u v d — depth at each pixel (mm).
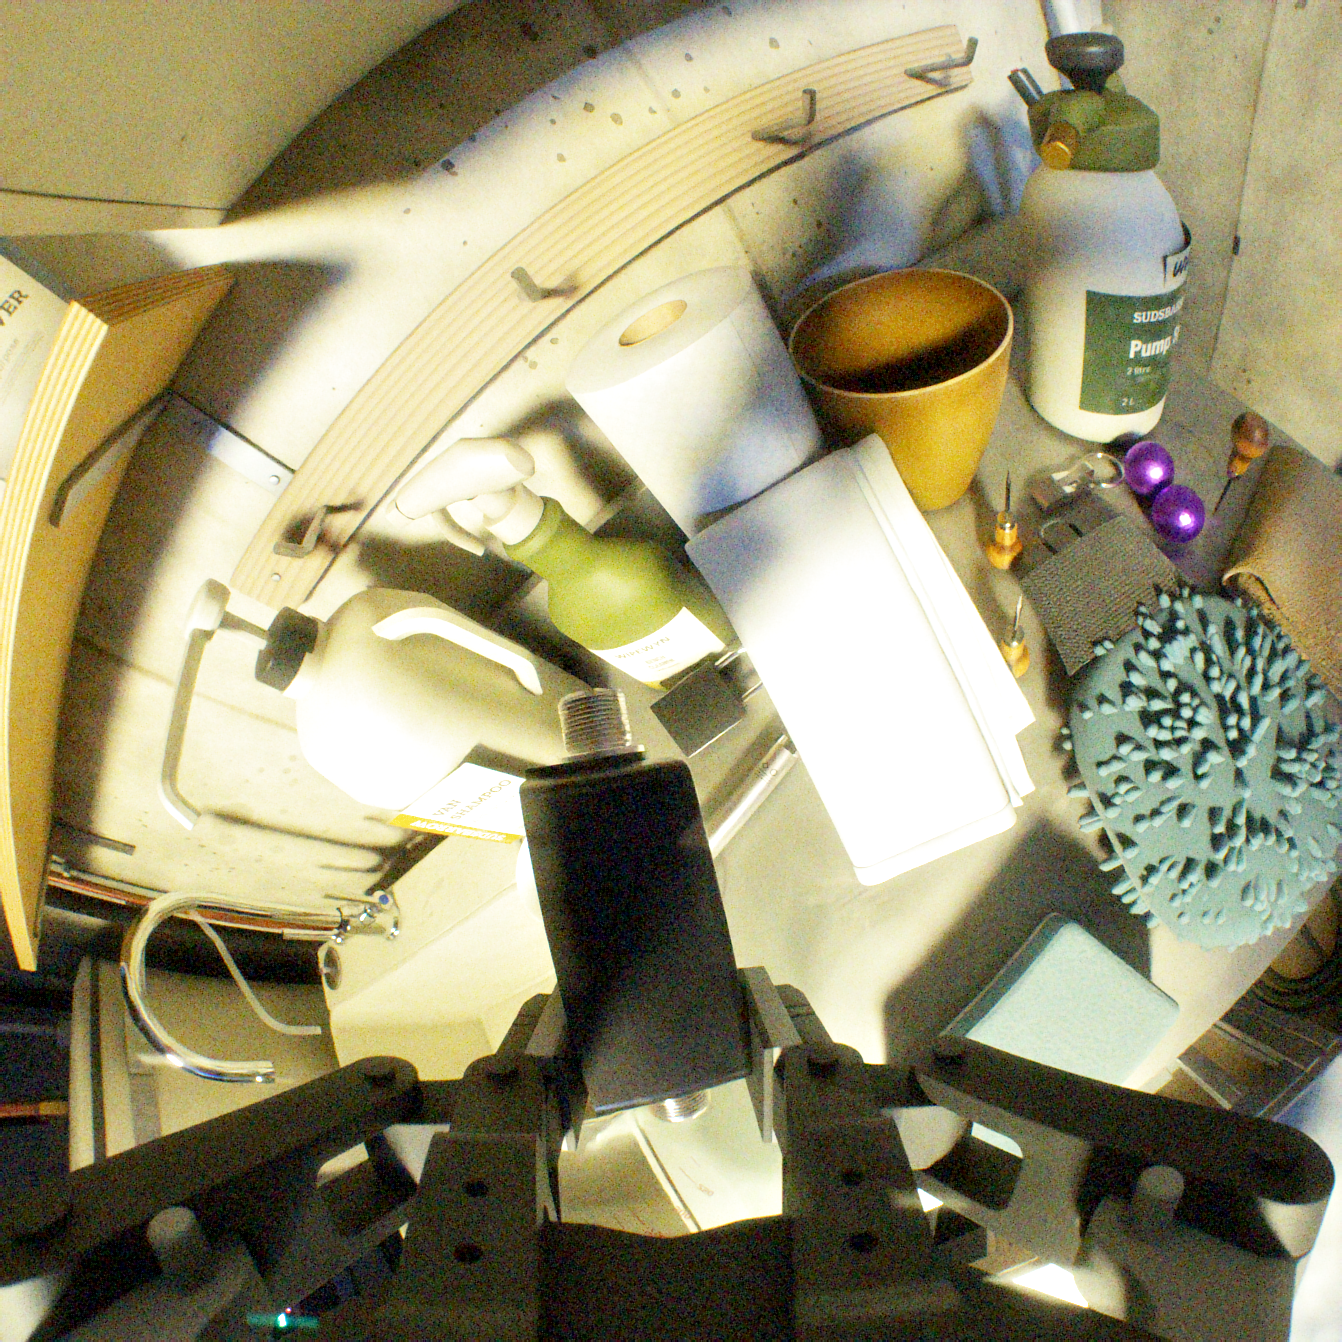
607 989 74
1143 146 115
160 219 86
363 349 250
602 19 150
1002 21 175
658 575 311
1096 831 235
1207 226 275
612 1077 69
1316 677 145
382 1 71
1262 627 177
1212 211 253
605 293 300
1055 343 268
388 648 265
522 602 423
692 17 163
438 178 197
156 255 128
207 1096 314
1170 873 168
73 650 225
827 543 263
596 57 171
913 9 170
